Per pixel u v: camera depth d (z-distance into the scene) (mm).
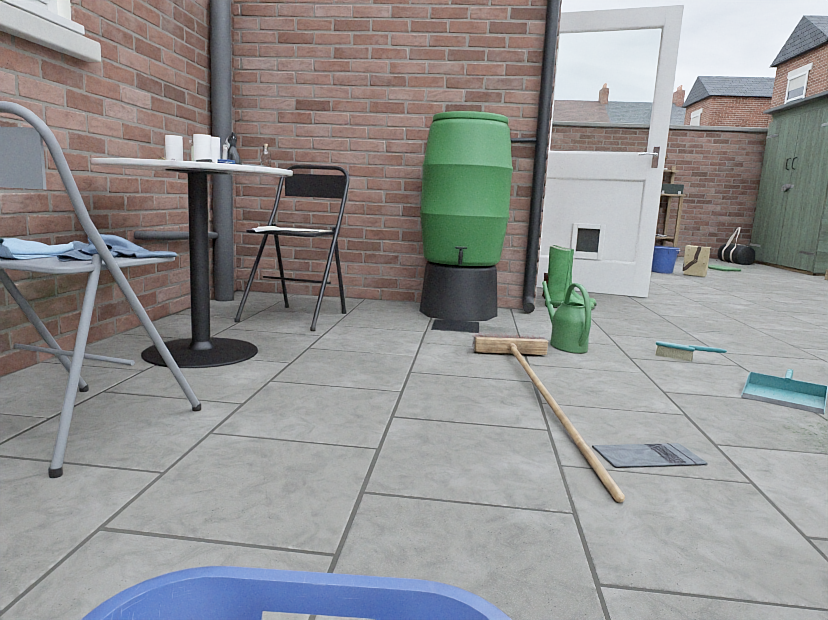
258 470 1340
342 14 3351
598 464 1396
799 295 4778
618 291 4293
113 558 1001
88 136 2227
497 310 3478
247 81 3483
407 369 2187
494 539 1109
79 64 2150
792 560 1087
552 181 4348
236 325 2771
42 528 1076
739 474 1436
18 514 1118
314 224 3597
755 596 979
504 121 3010
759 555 1098
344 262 3620
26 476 1265
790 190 7013
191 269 2198
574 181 4293
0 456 1353
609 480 1321
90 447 1418
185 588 548
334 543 1072
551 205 4378
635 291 4251
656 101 4006
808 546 1136
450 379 2094
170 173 2837
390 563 1022
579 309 2545
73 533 1065
